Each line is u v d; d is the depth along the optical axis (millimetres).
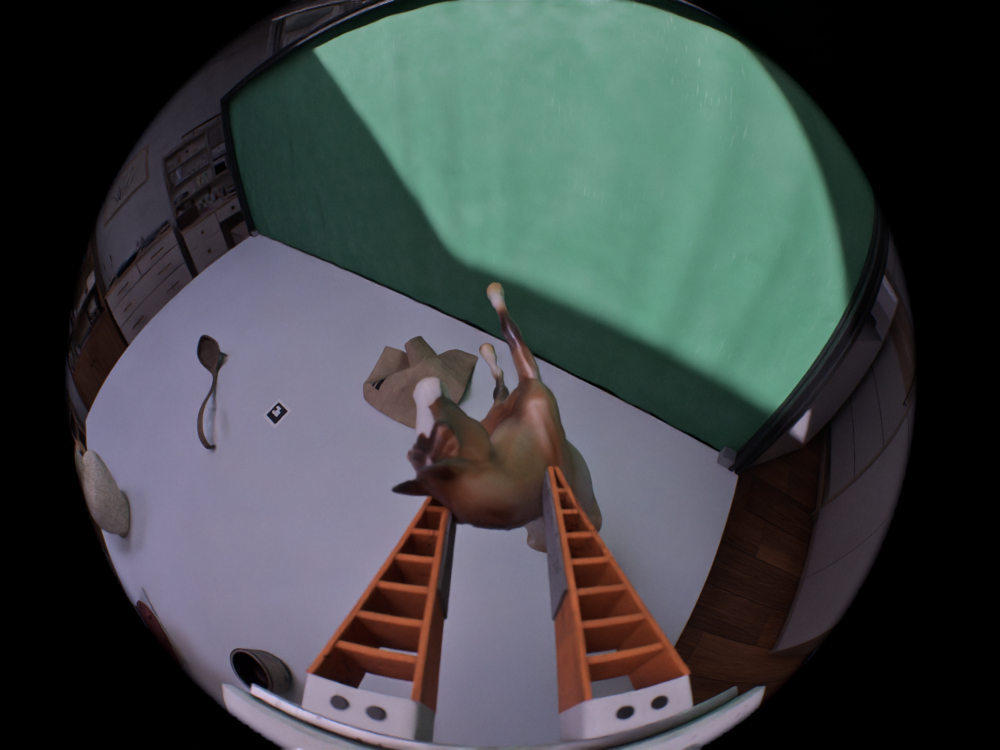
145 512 420
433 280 750
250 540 448
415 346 661
